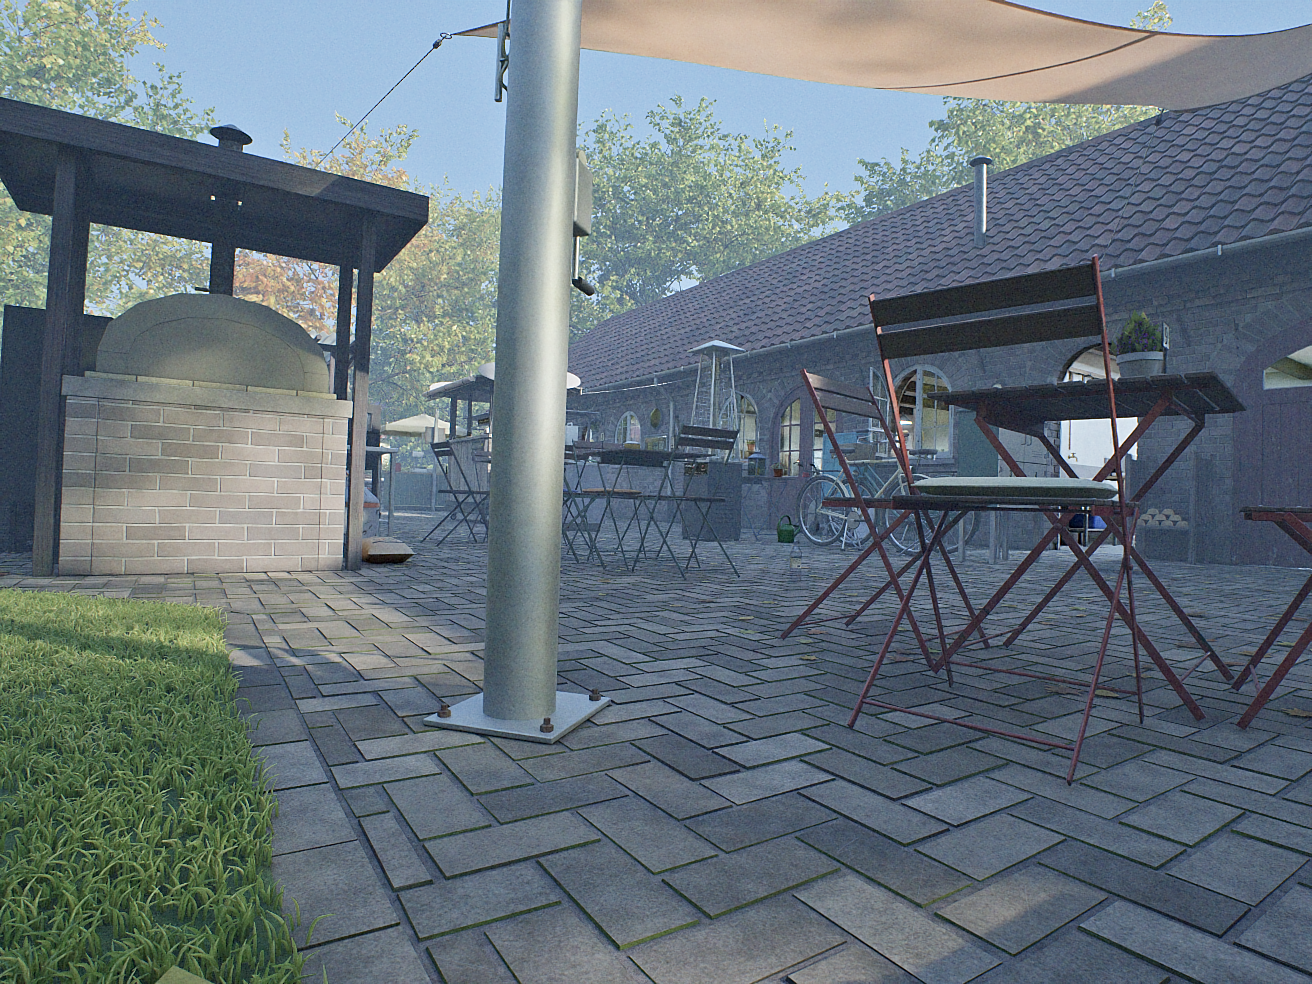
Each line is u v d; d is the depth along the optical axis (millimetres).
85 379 3178
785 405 11456
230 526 3503
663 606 2917
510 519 1342
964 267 9167
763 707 1521
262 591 2936
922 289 9414
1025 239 8971
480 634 2218
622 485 15470
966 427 5909
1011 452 5749
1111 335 7371
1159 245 6852
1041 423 2133
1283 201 6218
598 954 672
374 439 5475
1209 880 825
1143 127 10001
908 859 873
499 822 946
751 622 2602
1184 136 8828
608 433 16059
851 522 6874
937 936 715
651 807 1013
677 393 13829
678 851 881
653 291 39176
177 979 542
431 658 1871
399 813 962
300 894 747
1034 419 2088
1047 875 839
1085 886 817
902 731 1385
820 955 683
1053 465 8030
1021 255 8555
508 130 1383
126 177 3654
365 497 4626
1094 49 3278
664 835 923
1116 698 1667
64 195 3126
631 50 4017
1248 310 6367
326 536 3747
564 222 1386
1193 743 1328
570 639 2186
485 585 3407
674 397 13961
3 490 3681
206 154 3373
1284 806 1038
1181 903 773
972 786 1110
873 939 708
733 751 1242
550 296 1363
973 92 3954
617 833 924
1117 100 4137
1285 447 6119
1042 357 7981
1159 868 858
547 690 1367
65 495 3139
